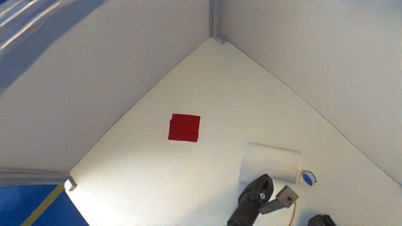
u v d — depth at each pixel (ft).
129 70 2.180
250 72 2.808
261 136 2.529
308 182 2.230
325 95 2.223
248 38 2.571
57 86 1.522
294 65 2.288
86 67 1.655
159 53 2.391
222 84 2.775
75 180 2.489
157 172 2.472
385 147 1.966
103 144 2.620
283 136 2.509
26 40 1.077
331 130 2.485
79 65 1.574
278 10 1.830
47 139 1.813
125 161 2.535
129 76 2.256
